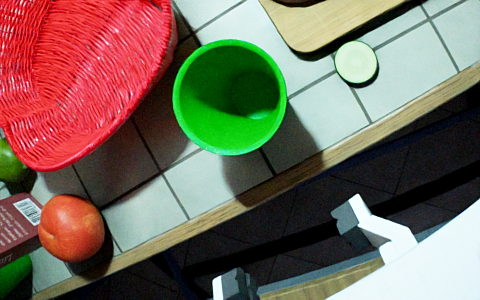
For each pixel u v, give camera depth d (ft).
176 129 1.292
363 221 0.476
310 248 4.311
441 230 0.359
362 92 1.127
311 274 1.520
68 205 1.244
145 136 1.325
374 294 0.359
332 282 1.383
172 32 0.945
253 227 4.436
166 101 1.286
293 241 4.347
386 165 3.957
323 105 1.163
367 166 4.011
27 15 1.259
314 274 1.507
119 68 1.287
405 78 1.085
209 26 1.209
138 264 4.933
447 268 0.321
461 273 0.306
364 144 1.147
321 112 1.168
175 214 1.345
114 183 1.389
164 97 1.285
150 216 1.372
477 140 3.639
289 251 4.378
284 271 4.433
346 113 1.149
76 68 1.330
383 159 3.955
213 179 1.288
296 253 4.361
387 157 3.941
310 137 1.189
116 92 1.315
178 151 1.303
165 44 0.930
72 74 1.348
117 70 1.291
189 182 1.311
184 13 1.222
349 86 1.134
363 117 1.138
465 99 3.611
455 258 0.322
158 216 1.364
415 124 3.808
